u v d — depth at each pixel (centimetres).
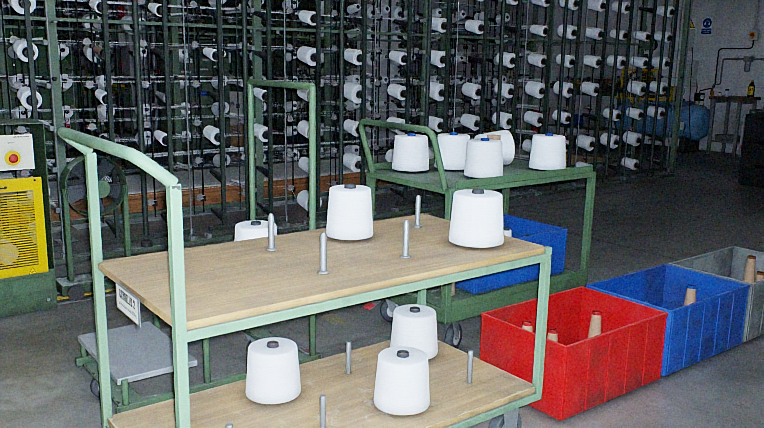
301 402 219.6
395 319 251.4
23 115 626.1
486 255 212.6
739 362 304.9
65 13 608.8
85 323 336.4
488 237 217.6
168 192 147.8
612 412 259.4
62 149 469.5
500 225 219.9
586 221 344.1
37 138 350.2
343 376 238.0
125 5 1179.4
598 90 711.5
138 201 553.6
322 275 190.3
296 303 171.4
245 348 310.7
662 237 522.4
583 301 311.1
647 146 1043.6
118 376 225.9
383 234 236.0
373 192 330.5
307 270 194.5
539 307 227.1
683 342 292.0
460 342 314.5
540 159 335.5
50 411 253.1
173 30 658.7
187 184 588.0
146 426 203.8
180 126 678.4
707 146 1004.5
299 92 529.4
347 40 833.0
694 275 336.8
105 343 203.6
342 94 530.4
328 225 227.3
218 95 477.1
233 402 218.9
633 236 523.9
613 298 298.7
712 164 910.0
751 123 743.4
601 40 1152.6
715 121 1043.9
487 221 216.8
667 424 251.4
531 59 668.0
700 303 293.9
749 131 745.9
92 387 260.5
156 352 244.7
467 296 314.6
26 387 271.0
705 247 495.9
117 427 203.0
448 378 237.9
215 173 492.2
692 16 1054.0
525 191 698.2
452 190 286.6
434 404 219.8
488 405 220.0
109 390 206.7
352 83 551.6
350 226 223.3
